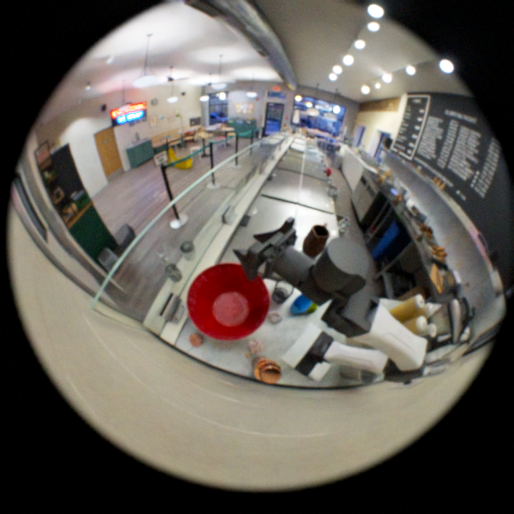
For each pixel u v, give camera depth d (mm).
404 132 1636
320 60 1526
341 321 171
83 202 892
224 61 2073
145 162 4191
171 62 1356
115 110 1901
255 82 4666
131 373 95
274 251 217
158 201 2482
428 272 746
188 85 4202
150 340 334
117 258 1414
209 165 3763
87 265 679
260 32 549
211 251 748
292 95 4881
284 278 237
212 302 558
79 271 449
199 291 507
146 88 2430
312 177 1573
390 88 1322
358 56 785
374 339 150
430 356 270
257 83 4698
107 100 1328
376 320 159
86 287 236
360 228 2485
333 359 297
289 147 2348
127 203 2401
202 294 521
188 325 485
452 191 730
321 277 176
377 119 2896
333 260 152
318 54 1263
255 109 5853
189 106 5234
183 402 101
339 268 146
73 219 772
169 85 3281
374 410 87
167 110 4166
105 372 50
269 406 176
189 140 6186
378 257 1861
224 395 188
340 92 3704
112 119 2021
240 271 563
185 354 423
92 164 2155
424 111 793
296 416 131
